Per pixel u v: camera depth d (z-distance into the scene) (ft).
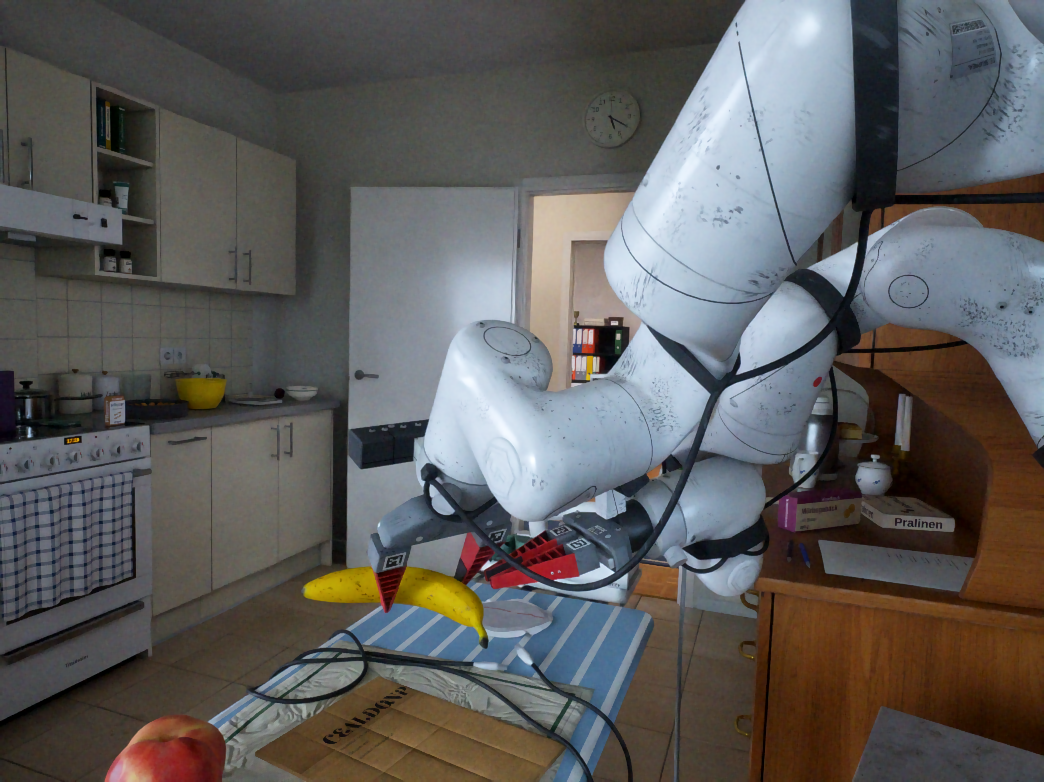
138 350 10.351
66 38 9.079
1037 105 0.917
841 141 0.853
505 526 1.986
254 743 2.124
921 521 4.860
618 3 9.016
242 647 8.937
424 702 2.365
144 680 8.034
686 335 1.077
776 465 7.305
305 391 11.449
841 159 0.871
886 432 7.752
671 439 1.516
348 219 12.514
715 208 0.945
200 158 9.928
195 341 11.367
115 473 7.695
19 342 8.705
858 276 1.196
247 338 12.492
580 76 10.846
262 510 10.390
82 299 9.466
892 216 3.544
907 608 3.539
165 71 10.555
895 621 3.598
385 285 11.523
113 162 9.026
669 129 10.417
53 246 8.681
